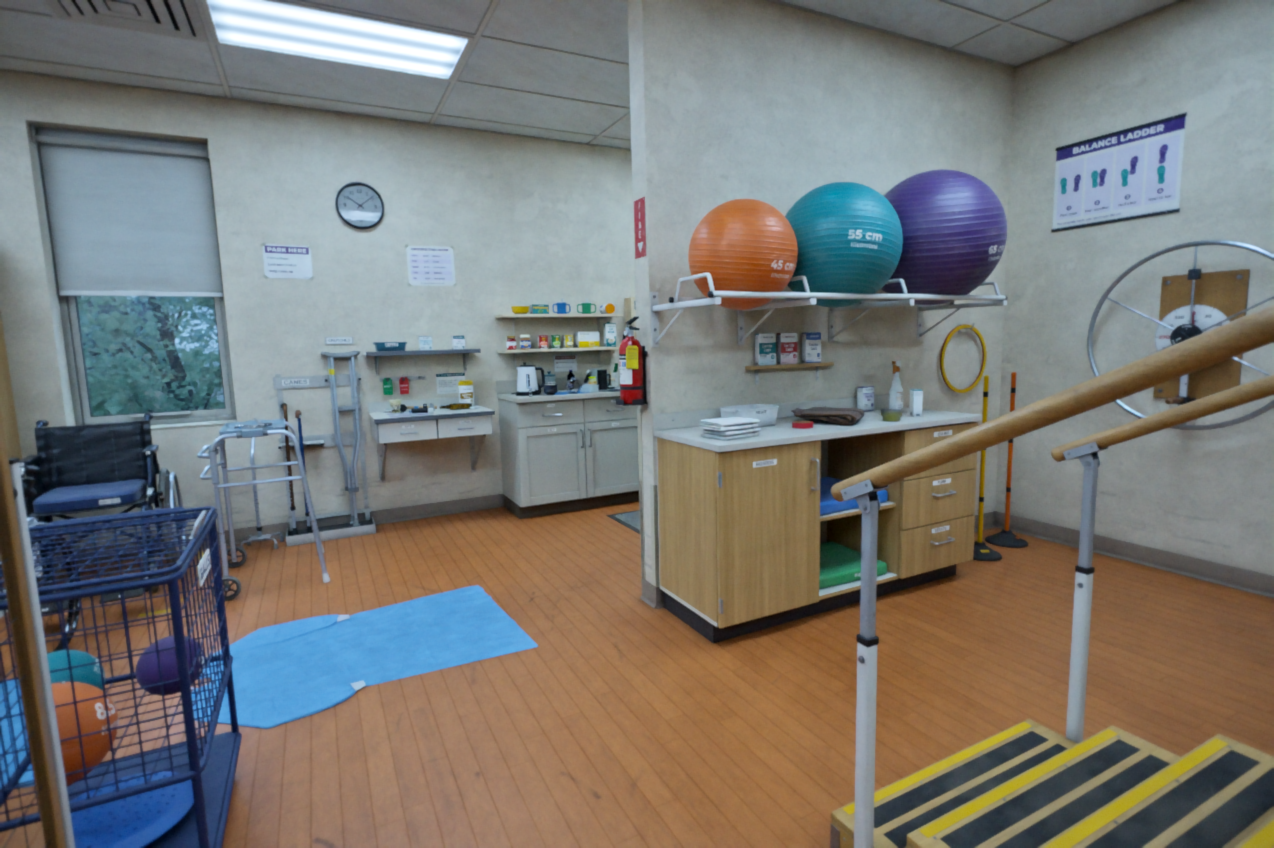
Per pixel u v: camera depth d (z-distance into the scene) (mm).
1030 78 3753
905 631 2721
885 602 3023
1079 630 1769
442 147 4573
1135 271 3355
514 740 2040
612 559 3727
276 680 2448
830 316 3349
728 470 2508
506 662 2545
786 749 1960
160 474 3600
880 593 3095
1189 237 3140
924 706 2167
